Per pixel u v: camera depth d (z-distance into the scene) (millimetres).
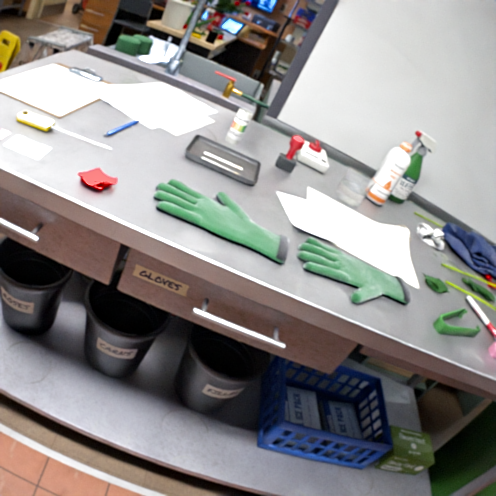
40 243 660
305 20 4232
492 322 878
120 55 1251
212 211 669
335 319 630
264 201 816
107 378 1141
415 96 1162
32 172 568
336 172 1170
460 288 917
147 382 1195
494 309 920
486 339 793
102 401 1073
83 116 782
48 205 572
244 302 678
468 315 841
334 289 677
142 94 1011
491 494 1198
